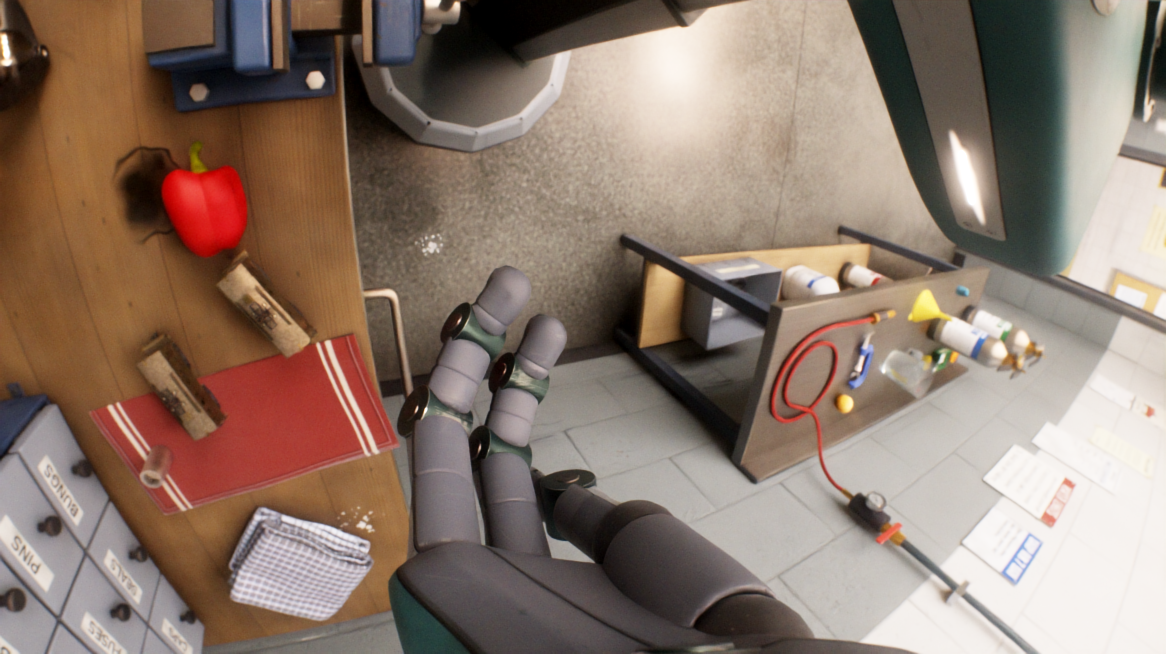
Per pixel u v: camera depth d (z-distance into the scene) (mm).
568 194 1506
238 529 525
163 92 312
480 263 1473
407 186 1268
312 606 553
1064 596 721
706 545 81
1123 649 560
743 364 1731
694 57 1479
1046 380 1684
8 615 203
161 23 231
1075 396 1552
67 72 255
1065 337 2193
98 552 356
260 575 505
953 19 105
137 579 416
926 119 150
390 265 1342
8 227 271
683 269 1355
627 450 1261
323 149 409
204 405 407
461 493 102
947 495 1076
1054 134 110
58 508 310
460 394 126
